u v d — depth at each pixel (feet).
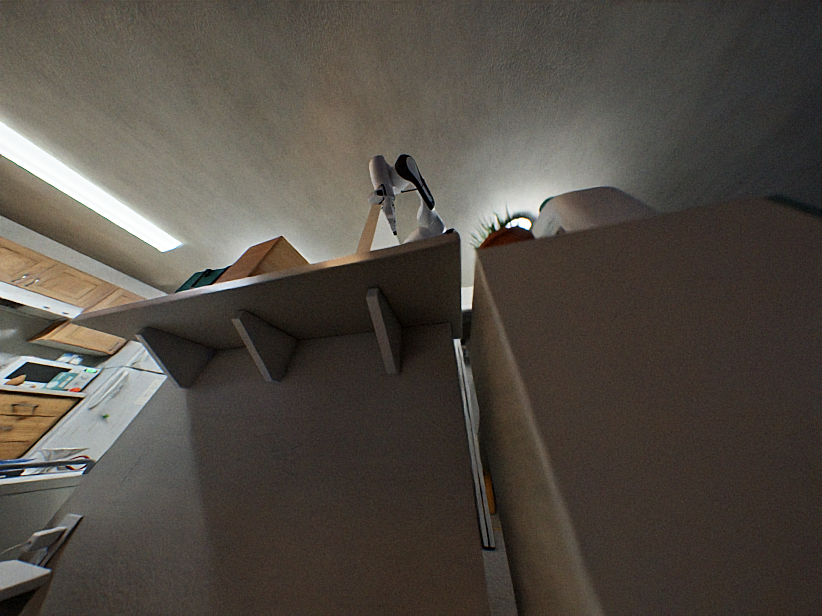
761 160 4.612
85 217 5.905
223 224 6.085
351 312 1.697
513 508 0.808
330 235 6.408
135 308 1.666
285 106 3.881
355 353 1.899
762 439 0.349
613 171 4.817
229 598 1.078
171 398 2.157
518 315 0.626
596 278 0.637
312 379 1.838
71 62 3.429
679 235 0.659
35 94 3.756
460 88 3.669
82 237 6.513
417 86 3.650
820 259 0.505
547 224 1.175
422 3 2.946
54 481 1.802
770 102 3.808
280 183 5.079
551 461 0.400
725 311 0.487
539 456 0.440
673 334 0.485
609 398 0.439
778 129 4.143
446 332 1.785
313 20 3.071
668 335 0.486
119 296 7.224
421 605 0.905
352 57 3.372
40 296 5.773
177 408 2.043
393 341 1.587
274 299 1.537
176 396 2.156
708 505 0.321
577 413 0.437
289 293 1.470
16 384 5.093
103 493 1.659
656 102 3.814
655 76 3.537
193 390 2.147
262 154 4.551
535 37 3.194
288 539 1.169
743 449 0.348
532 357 0.536
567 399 0.458
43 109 3.931
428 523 1.062
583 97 3.761
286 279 1.336
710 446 0.359
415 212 5.730
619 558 0.312
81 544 1.449
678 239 0.650
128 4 2.962
